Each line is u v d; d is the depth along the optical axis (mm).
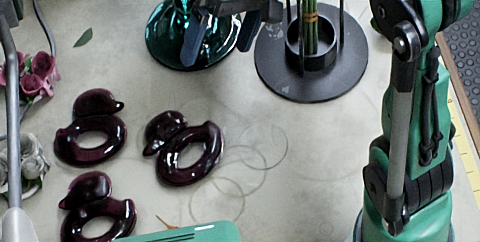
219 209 1114
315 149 1143
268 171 1134
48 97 1245
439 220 872
